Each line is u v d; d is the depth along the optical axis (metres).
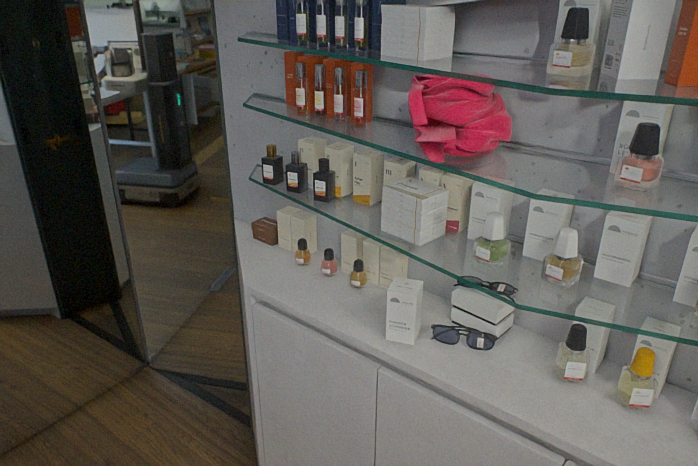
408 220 1.163
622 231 0.989
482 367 1.140
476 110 1.028
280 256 1.577
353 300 1.369
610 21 0.889
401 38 1.065
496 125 1.029
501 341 1.219
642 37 0.842
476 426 1.085
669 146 0.960
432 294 1.395
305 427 1.478
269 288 1.420
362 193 1.360
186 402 2.409
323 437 1.439
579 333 1.052
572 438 0.968
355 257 1.449
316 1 1.229
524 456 1.033
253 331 1.486
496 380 1.104
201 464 2.108
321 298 1.377
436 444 1.175
